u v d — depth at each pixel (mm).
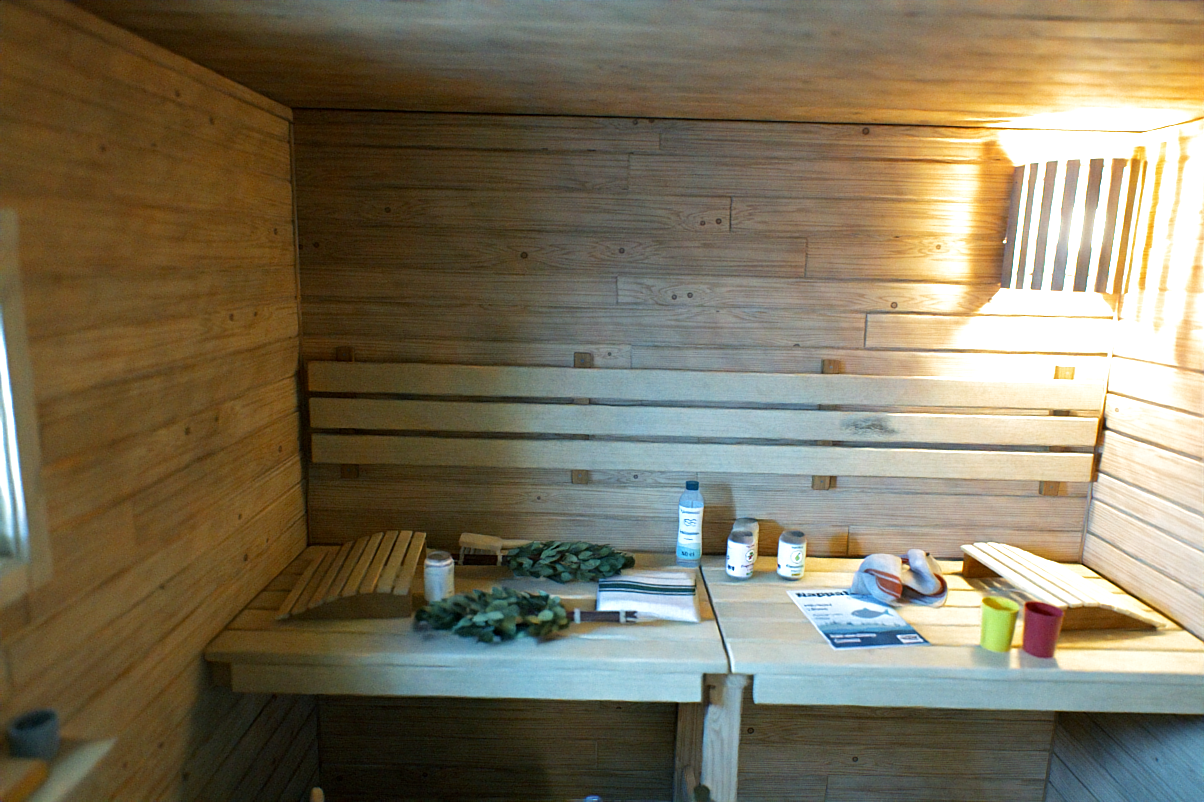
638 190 1942
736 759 1620
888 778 2246
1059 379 2005
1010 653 1606
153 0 1092
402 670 1545
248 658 1539
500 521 2097
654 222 1951
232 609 1668
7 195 1007
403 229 1953
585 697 1557
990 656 1591
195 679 1518
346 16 1142
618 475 2073
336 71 1496
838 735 2219
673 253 1965
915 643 1625
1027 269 1877
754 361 2017
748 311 1995
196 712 1525
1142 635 1700
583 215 1947
